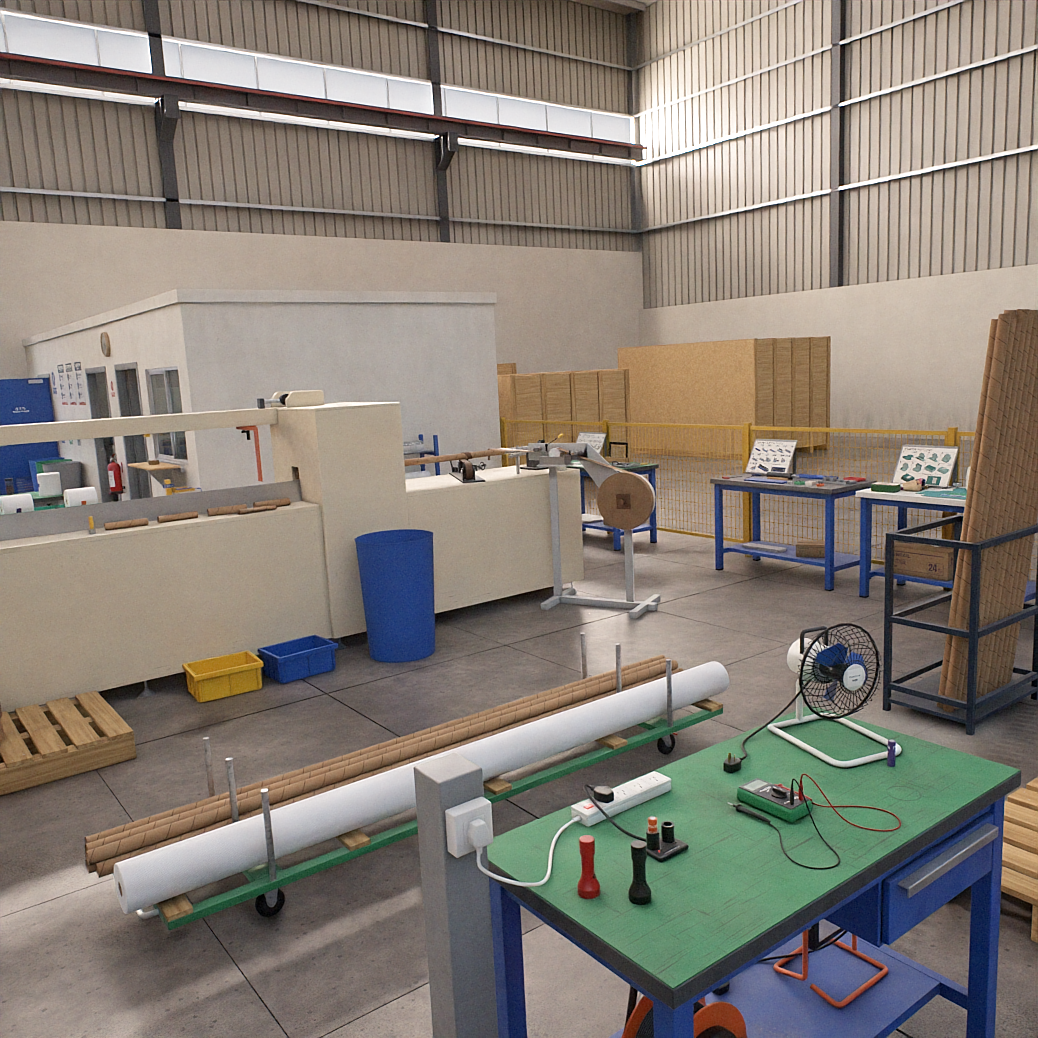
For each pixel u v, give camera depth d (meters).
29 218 15.812
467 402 10.868
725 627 6.214
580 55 22.582
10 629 4.911
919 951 2.776
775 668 5.351
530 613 6.812
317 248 18.830
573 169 22.845
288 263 18.493
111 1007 2.704
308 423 5.891
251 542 5.668
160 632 5.390
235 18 17.536
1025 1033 2.425
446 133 19.866
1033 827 3.195
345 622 6.073
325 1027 2.577
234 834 3.038
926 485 6.694
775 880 1.781
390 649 5.791
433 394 10.575
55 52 15.771
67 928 3.112
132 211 16.792
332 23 18.700
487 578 6.789
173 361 9.195
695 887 1.771
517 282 21.943
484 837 1.719
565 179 22.701
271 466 9.491
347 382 9.908
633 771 4.095
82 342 12.278
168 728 4.883
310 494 6.022
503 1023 2.000
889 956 2.486
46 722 4.658
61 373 13.624
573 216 22.973
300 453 6.060
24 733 4.582
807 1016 2.276
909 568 6.644
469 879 1.781
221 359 9.065
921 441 17.981
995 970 2.277
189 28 17.056
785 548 7.692
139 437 11.243
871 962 2.454
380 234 19.835
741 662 5.485
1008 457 4.221
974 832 2.122
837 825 1.976
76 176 16.181
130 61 16.494
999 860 2.226
